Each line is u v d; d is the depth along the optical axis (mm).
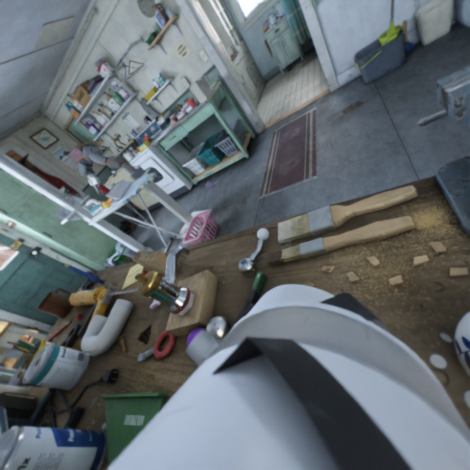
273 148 2739
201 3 3800
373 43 2239
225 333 334
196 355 70
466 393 182
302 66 4137
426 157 1364
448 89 229
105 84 3129
